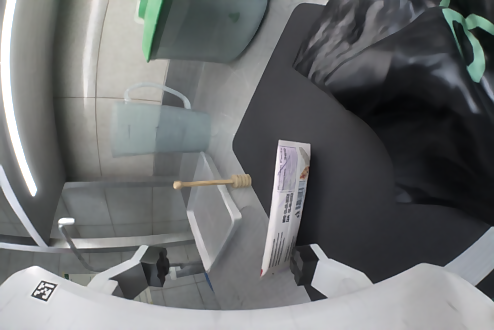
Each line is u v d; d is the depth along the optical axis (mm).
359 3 98
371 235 118
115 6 272
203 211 443
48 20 168
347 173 141
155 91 475
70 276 612
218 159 371
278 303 209
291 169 159
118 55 362
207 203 418
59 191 396
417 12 59
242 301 290
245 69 282
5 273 347
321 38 143
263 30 235
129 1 280
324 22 138
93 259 757
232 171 321
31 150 240
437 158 66
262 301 240
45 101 275
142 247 88
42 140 288
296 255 91
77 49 293
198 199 475
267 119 235
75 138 434
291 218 170
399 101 65
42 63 215
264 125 241
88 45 303
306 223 179
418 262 79
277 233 167
